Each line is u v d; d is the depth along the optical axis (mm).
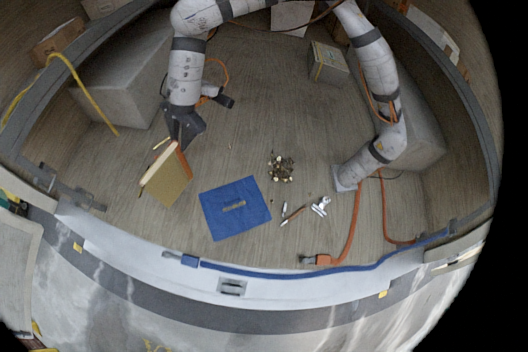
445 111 362
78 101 663
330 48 906
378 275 345
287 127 735
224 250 488
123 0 495
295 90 863
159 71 743
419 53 518
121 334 547
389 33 797
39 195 440
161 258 469
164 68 781
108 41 778
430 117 448
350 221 497
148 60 638
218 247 494
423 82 533
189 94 339
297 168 631
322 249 459
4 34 179
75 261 828
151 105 736
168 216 550
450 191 274
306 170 624
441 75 358
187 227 530
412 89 556
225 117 772
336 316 590
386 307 464
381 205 506
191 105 371
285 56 1048
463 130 220
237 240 504
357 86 903
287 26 1191
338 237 473
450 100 313
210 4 226
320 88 876
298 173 620
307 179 604
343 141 686
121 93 564
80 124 722
